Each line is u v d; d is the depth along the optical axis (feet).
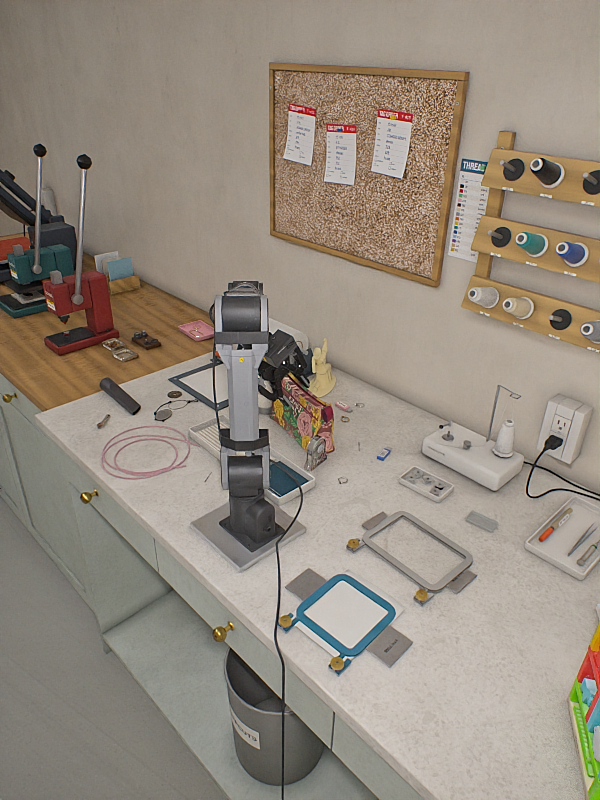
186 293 7.133
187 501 3.931
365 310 5.119
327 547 3.595
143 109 6.505
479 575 3.428
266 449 3.368
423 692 2.795
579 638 3.072
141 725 5.640
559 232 3.615
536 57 3.471
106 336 6.134
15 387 5.674
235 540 3.577
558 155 3.564
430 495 3.983
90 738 5.525
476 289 3.875
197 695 5.569
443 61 3.883
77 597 6.926
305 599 3.231
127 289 7.415
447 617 3.169
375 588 3.313
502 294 4.005
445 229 4.253
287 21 4.690
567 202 3.616
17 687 5.946
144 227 7.327
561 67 3.394
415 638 3.051
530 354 4.133
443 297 4.496
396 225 4.542
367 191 4.633
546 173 3.342
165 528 3.707
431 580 3.388
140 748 5.456
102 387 5.066
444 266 4.398
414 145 4.201
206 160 6.008
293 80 4.798
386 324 4.999
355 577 3.379
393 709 2.720
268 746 4.587
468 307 4.170
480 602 3.260
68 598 6.911
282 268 5.719
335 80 4.502
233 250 6.183
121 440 4.509
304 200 5.155
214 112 5.677
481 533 3.728
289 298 5.792
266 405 4.837
